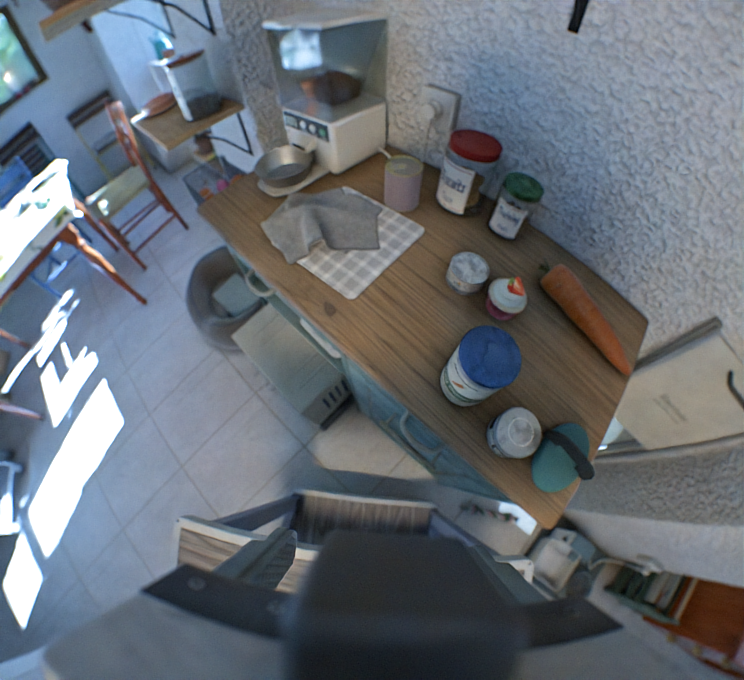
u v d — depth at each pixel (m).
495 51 0.344
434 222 0.560
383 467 1.137
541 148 0.437
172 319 1.390
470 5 0.296
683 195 0.296
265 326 0.926
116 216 1.770
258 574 0.083
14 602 0.643
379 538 0.054
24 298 1.487
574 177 0.432
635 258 0.440
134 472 1.076
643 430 0.659
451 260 0.476
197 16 0.384
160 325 1.376
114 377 1.255
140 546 0.943
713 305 0.351
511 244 0.543
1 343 1.322
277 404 1.230
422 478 1.120
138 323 1.382
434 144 0.601
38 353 1.297
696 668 0.562
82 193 1.722
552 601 0.054
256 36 0.444
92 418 1.161
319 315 0.475
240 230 0.553
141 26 0.933
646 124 0.272
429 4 0.330
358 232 0.534
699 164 0.246
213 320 1.209
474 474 0.532
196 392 1.241
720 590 0.495
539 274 0.516
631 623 0.786
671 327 0.455
